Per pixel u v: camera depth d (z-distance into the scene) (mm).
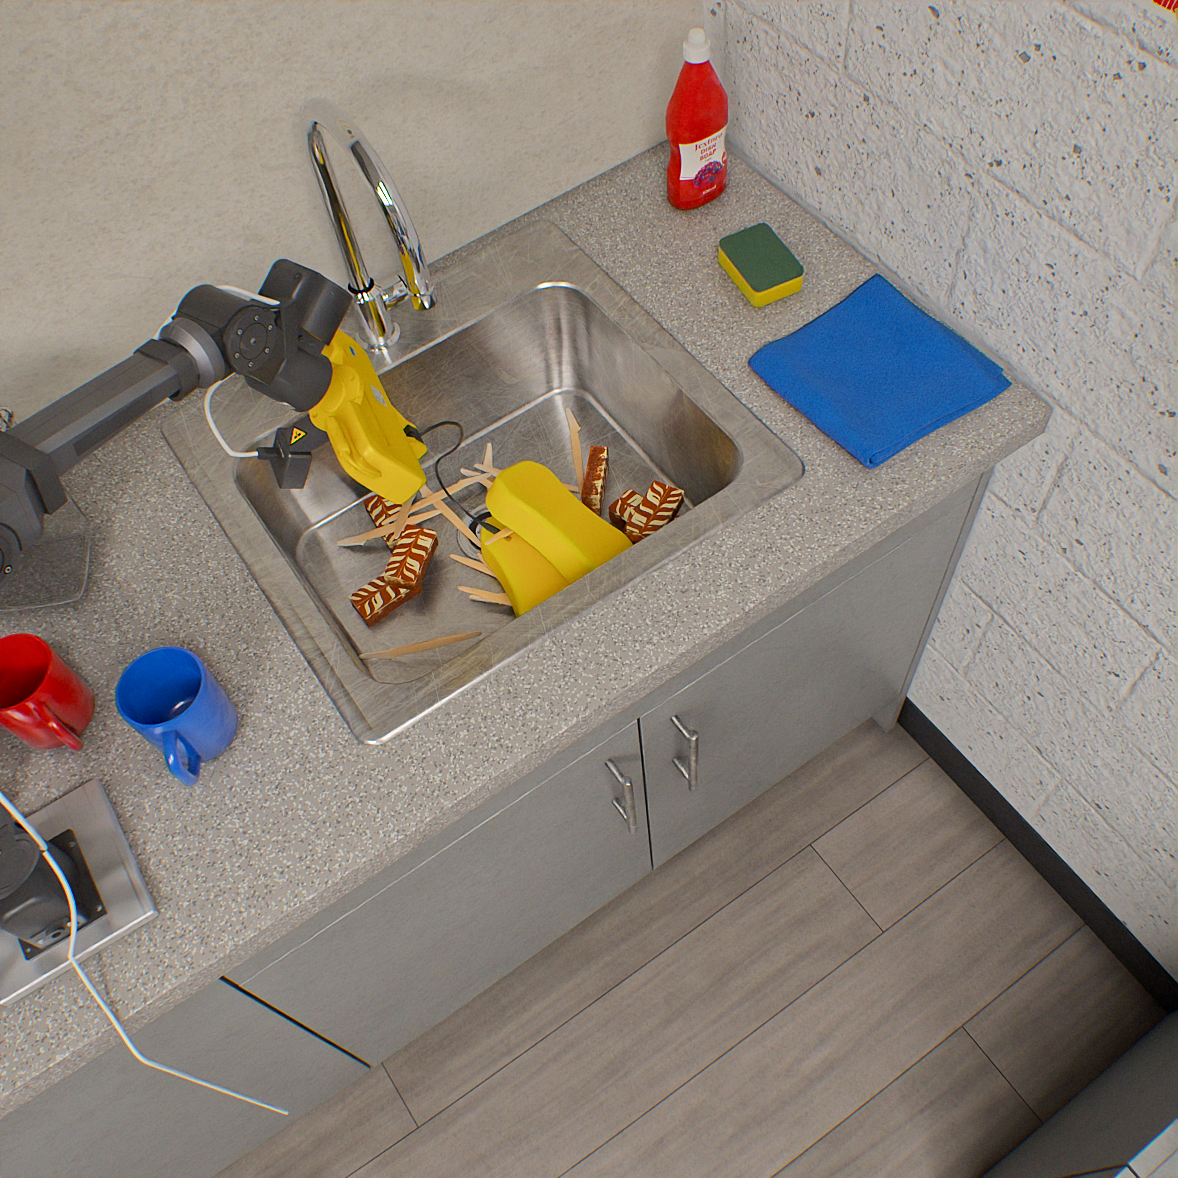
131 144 1060
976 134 1083
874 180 1254
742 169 1422
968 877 1839
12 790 1063
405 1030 1580
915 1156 1634
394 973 1380
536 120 1323
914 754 1955
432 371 1340
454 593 1334
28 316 1126
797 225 1362
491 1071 1750
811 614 1327
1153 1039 1566
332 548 1383
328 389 1015
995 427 1181
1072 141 986
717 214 1383
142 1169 1373
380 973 1351
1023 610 1468
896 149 1194
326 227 1261
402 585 1309
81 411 787
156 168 1093
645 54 1344
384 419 1020
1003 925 1795
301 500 1360
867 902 1833
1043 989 1738
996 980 1752
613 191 1421
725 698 1365
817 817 1913
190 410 1287
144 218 1124
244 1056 1289
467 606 1323
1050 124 997
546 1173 1669
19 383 1175
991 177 1098
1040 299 1134
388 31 1130
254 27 1046
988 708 1689
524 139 1333
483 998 1808
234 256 1219
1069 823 1665
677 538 1141
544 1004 1795
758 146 1408
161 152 1084
